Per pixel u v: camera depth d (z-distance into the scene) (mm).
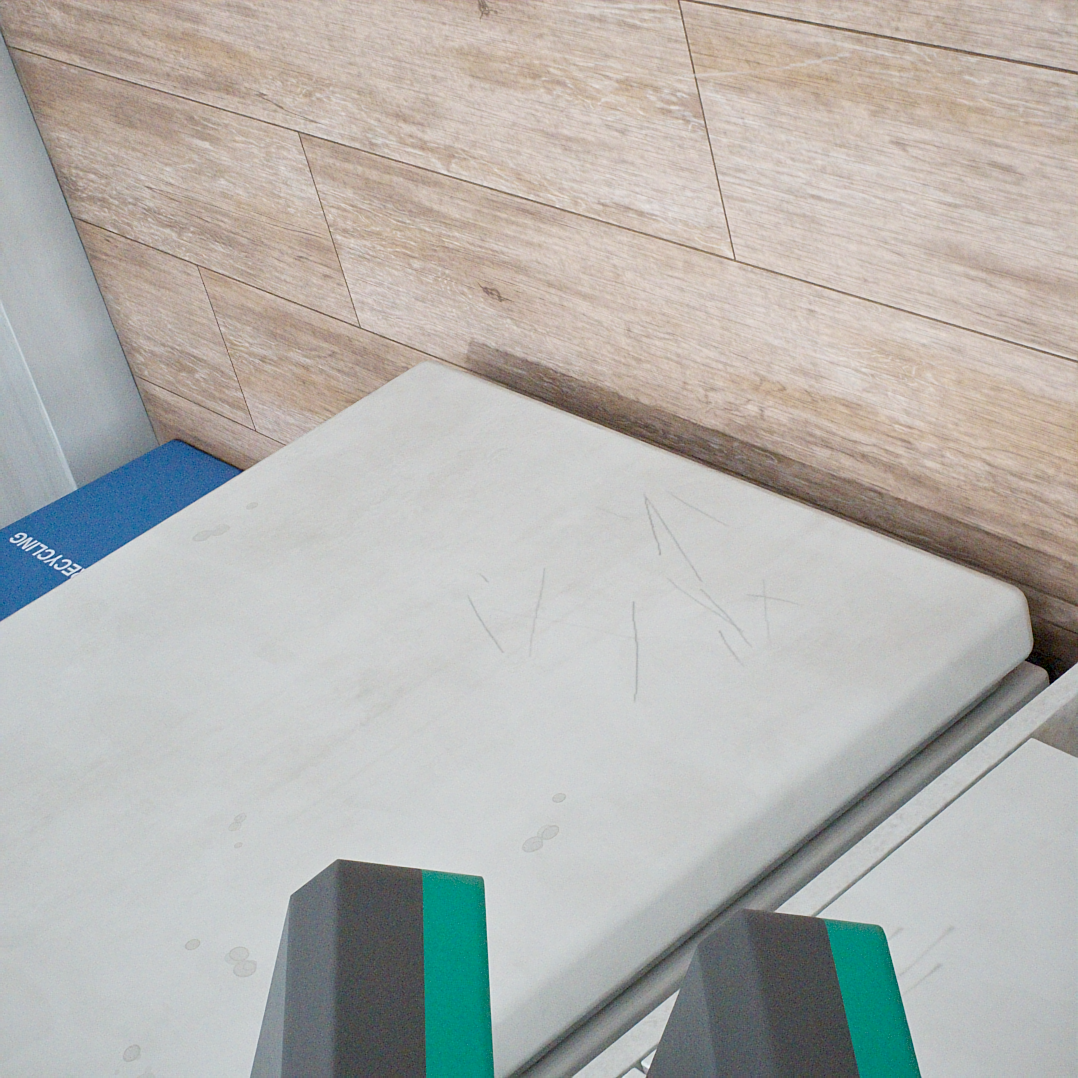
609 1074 1205
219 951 1292
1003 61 1244
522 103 1607
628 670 1414
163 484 2312
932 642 1368
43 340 2321
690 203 1521
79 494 2330
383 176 1802
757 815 1294
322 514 1646
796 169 1421
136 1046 1245
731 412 1611
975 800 1309
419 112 1714
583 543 1538
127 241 2233
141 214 2177
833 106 1366
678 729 1357
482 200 1712
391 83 1723
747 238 1494
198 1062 1224
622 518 1552
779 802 1302
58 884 1374
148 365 2353
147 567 1642
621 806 1313
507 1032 1217
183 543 1658
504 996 1215
